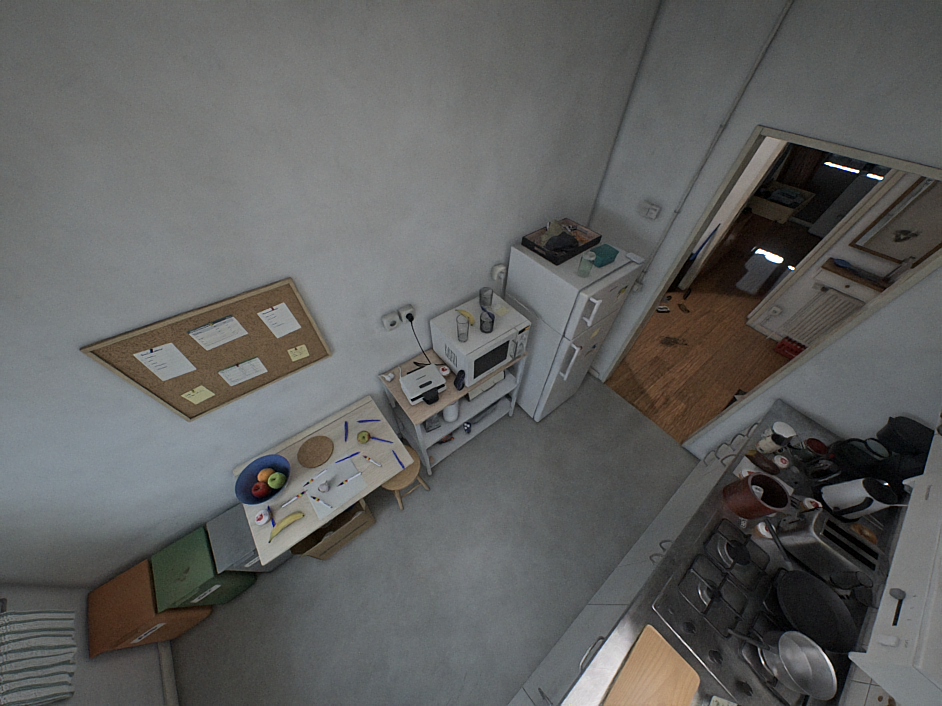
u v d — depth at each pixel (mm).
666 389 3016
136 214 834
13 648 1111
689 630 1151
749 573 1298
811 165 4817
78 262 823
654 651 1123
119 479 1276
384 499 2268
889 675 586
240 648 1738
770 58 1301
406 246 1440
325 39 851
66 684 1195
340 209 1154
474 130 1291
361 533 2123
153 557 1596
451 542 2112
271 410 1549
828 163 4913
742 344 3460
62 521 1236
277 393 1506
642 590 1248
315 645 1758
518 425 2699
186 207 888
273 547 1418
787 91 1307
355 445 1744
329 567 1993
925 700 555
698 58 1467
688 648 1144
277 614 1836
